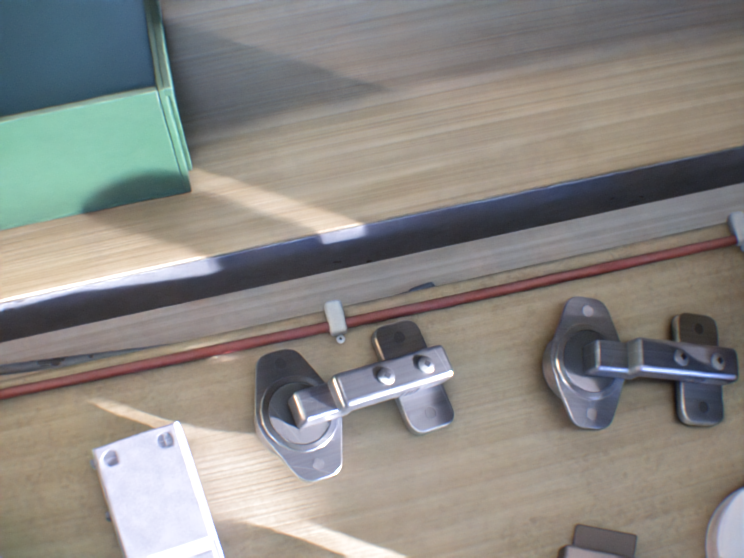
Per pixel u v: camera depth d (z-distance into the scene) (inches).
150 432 19.43
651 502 20.29
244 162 21.32
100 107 17.43
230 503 20.11
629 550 19.89
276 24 22.27
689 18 22.59
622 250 21.81
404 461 20.43
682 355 20.00
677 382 20.62
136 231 20.84
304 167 21.32
